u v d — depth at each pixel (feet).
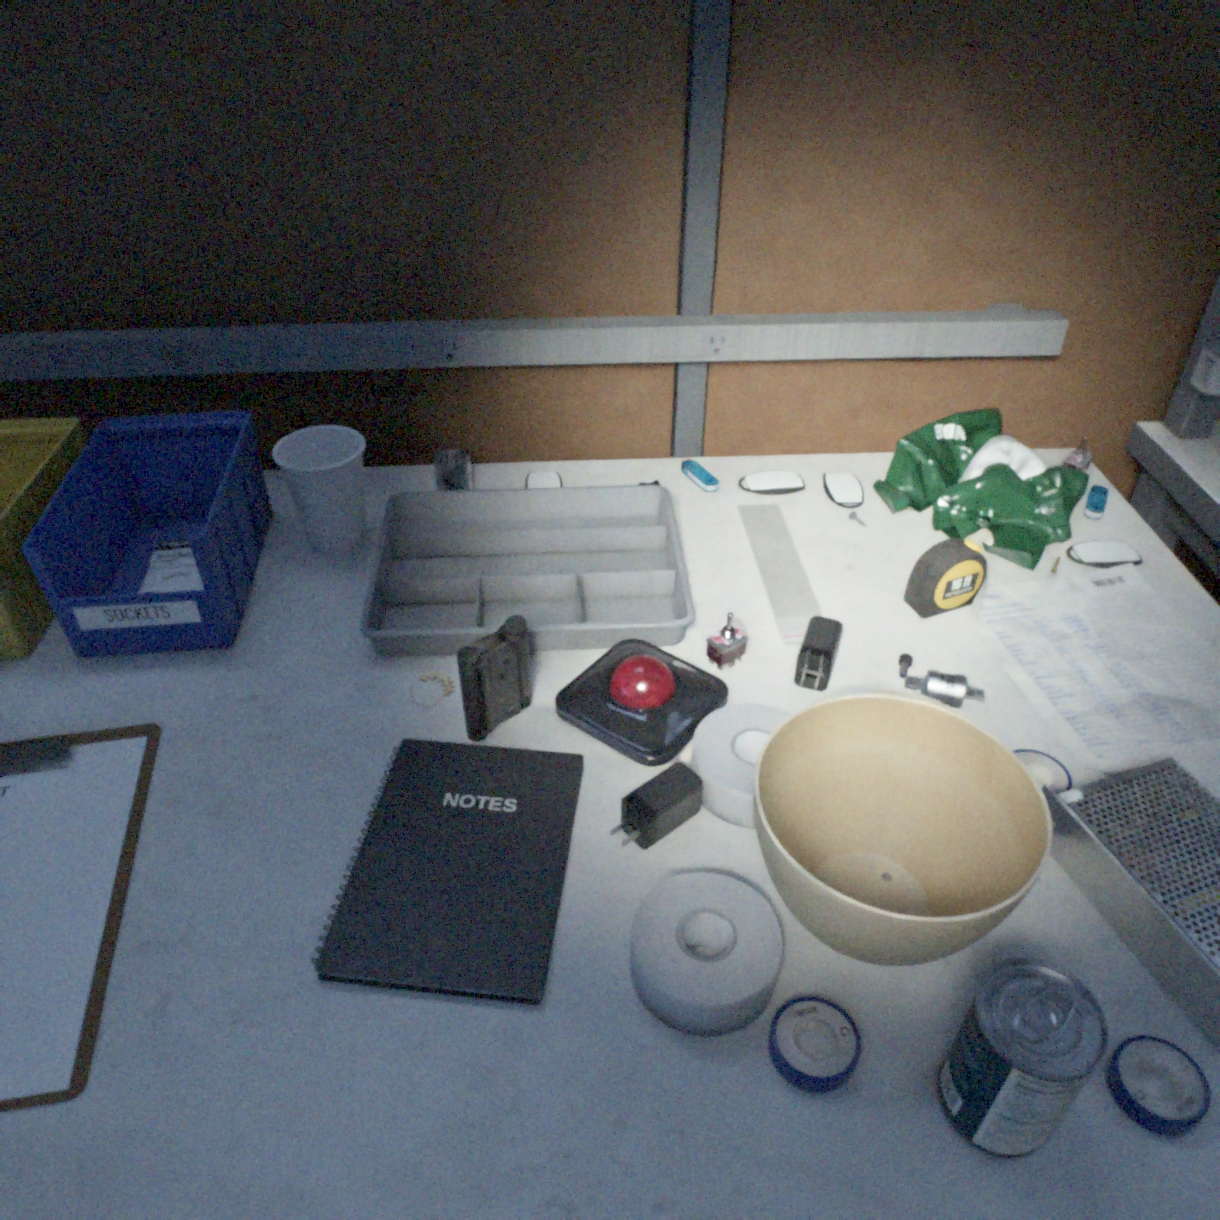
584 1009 2.008
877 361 3.872
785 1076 1.883
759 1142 1.798
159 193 3.313
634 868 2.287
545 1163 1.769
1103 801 2.235
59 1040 1.928
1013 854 2.021
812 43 3.147
